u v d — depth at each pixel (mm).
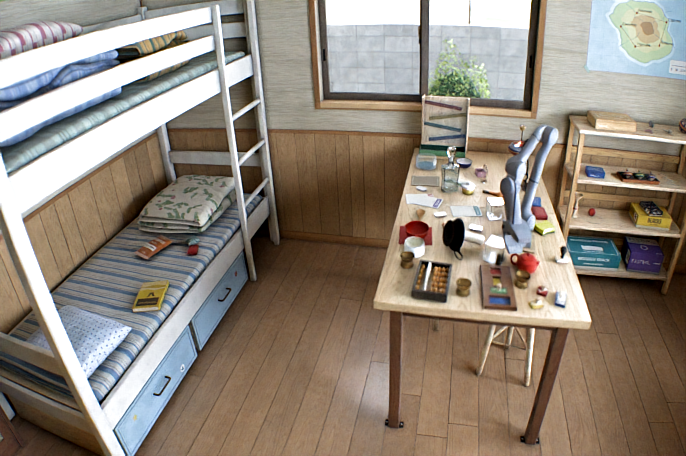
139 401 1876
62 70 1473
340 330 2598
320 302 2827
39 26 1438
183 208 2765
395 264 1803
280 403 2148
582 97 2541
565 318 1465
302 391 2213
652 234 2514
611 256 2677
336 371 2324
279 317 2714
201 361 2398
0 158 1119
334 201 3275
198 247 2602
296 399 2169
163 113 1963
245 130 3184
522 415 2004
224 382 2267
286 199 3365
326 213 3336
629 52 2346
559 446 1832
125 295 2235
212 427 2018
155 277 2382
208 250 2603
